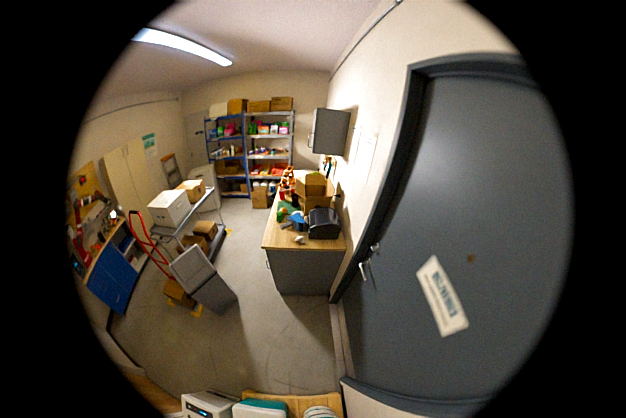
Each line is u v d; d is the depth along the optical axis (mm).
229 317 1121
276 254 1021
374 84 570
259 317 1219
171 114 1524
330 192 1271
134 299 597
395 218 608
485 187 195
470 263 226
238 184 2887
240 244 1982
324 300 1504
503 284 111
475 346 105
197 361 559
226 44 618
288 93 2166
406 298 457
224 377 548
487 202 191
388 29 268
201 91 1689
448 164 313
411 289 443
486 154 176
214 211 2487
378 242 747
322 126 1046
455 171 290
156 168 1575
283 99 1941
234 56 971
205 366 558
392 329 482
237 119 2321
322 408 401
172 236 896
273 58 1297
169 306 890
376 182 658
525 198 81
